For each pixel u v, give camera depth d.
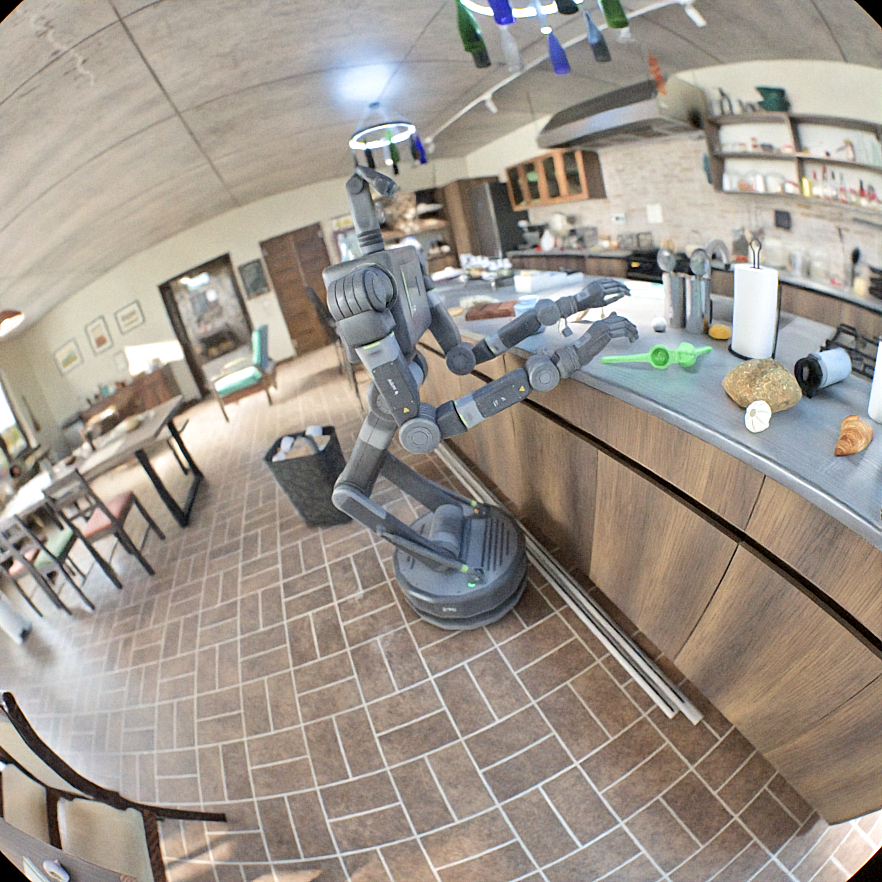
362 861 0.550
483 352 1.085
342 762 0.878
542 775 0.747
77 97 0.540
